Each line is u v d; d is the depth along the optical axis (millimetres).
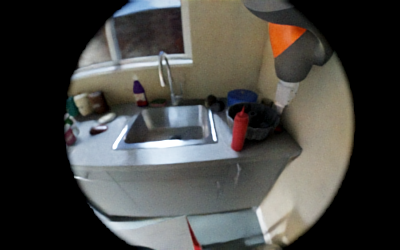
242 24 739
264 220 960
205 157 527
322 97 441
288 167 674
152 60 921
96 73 786
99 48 3520
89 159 504
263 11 159
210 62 862
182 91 962
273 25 257
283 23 172
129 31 3417
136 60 905
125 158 520
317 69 446
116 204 794
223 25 736
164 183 660
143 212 892
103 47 3532
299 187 583
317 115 472
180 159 519
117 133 656
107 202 775
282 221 711
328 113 420
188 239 347
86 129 685
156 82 902
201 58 841
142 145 581
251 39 796
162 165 508
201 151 554
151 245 324
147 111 882
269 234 862
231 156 530
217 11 687
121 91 907
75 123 687
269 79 814
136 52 3803
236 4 670
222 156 530
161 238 345
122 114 819
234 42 800
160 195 738
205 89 972
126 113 828
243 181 727
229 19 718
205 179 672
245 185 760
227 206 937
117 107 904
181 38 3741
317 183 472
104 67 895
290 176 657
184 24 808
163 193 725
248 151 551
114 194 705
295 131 611
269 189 842
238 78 946
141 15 3215
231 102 812
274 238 782
